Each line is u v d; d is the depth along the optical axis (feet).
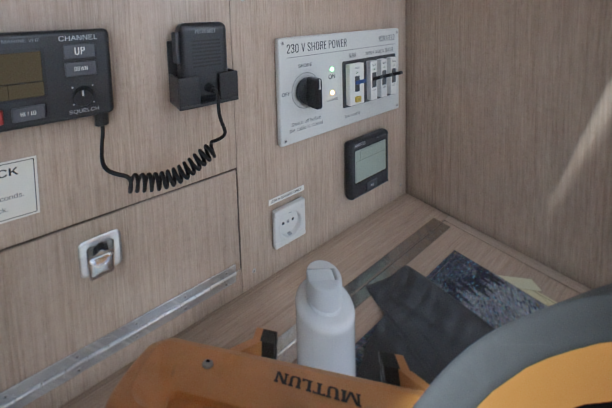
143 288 1.058
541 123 1.359
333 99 1.510
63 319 0.927
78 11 0.917
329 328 0.715
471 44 1.583
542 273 1.342
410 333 1.093
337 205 1.610
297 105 1.379
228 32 1.203
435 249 1.495
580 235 1.275
